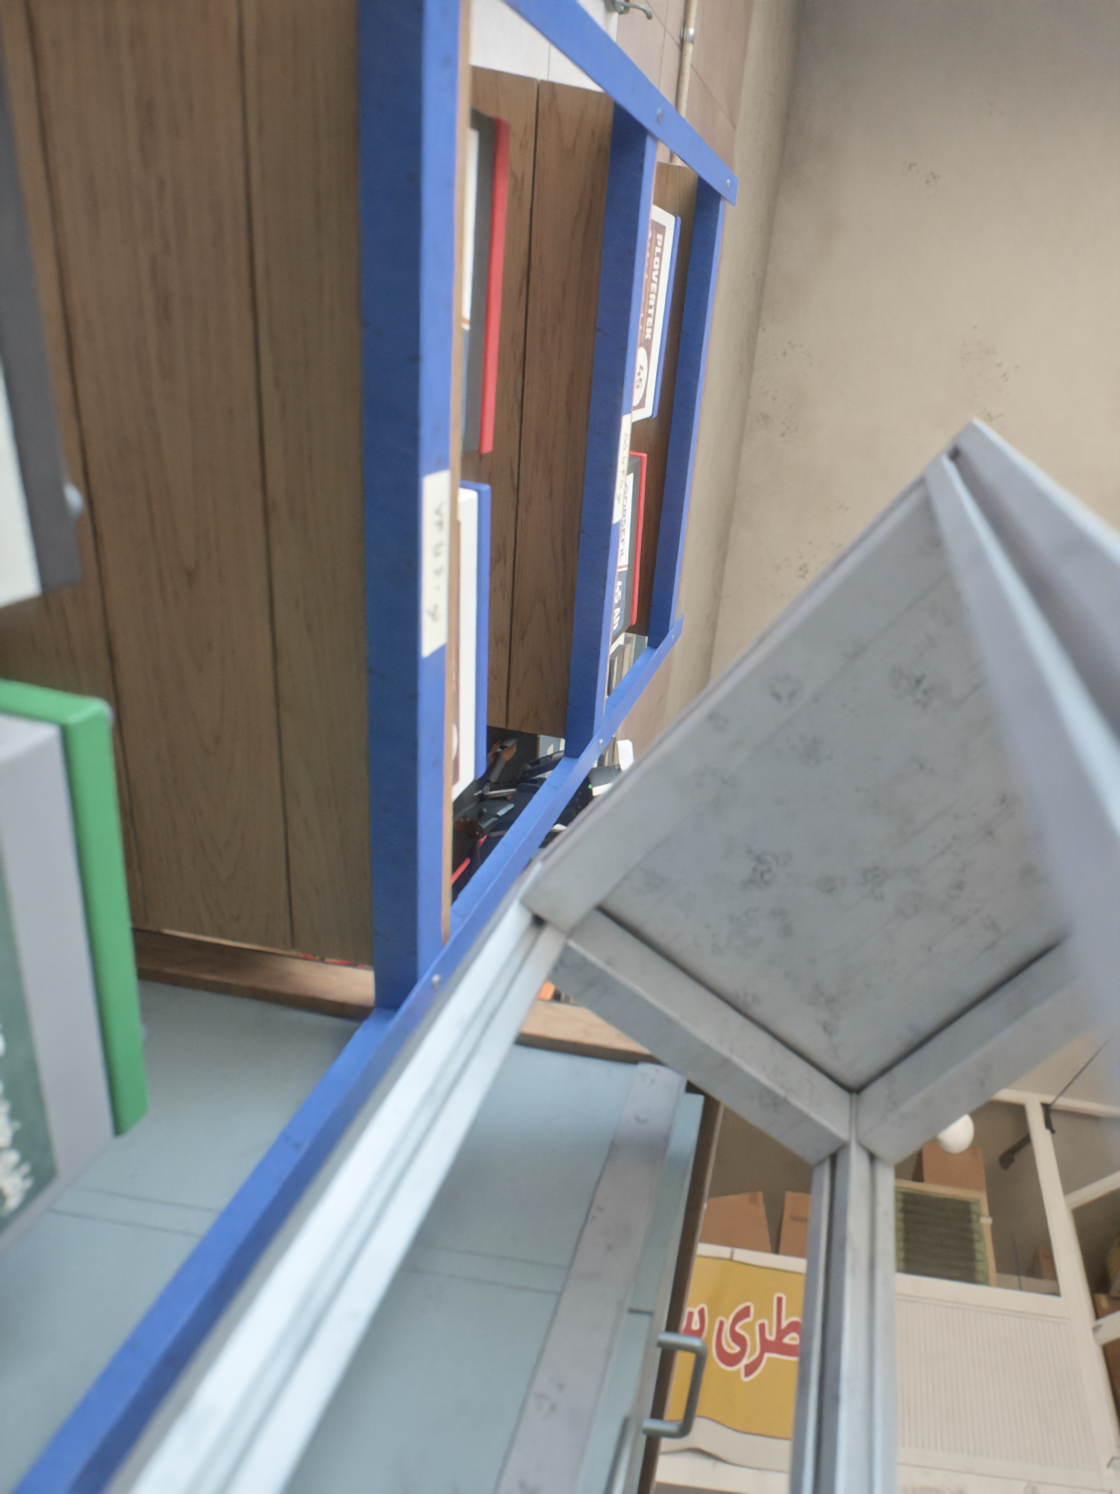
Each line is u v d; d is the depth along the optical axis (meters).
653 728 3.014
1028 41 3.333
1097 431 3.854
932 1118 0.520
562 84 0.712
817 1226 0.496
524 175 0.737
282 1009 0.608
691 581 3.230
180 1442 0.237
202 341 0.446
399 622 0.464
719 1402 3.426
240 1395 0.253
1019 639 0.170
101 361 0.451
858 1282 0.453
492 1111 0.567
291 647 0.507
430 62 0.375
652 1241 0.519
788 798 0.486
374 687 0.479
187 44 0.398
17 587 0.287
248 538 0.483
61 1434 0.339
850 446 3.905
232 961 0.623
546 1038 0.617
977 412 3.838
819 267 3.642
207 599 0.497
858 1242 0.473
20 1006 0.320
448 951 0.588
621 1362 0.448
